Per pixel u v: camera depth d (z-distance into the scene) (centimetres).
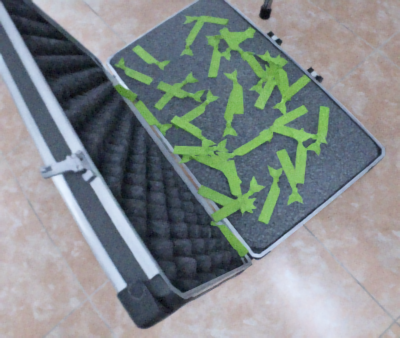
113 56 60.1
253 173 50.5
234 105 53.9
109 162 30.2
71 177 22.0
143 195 30.0
